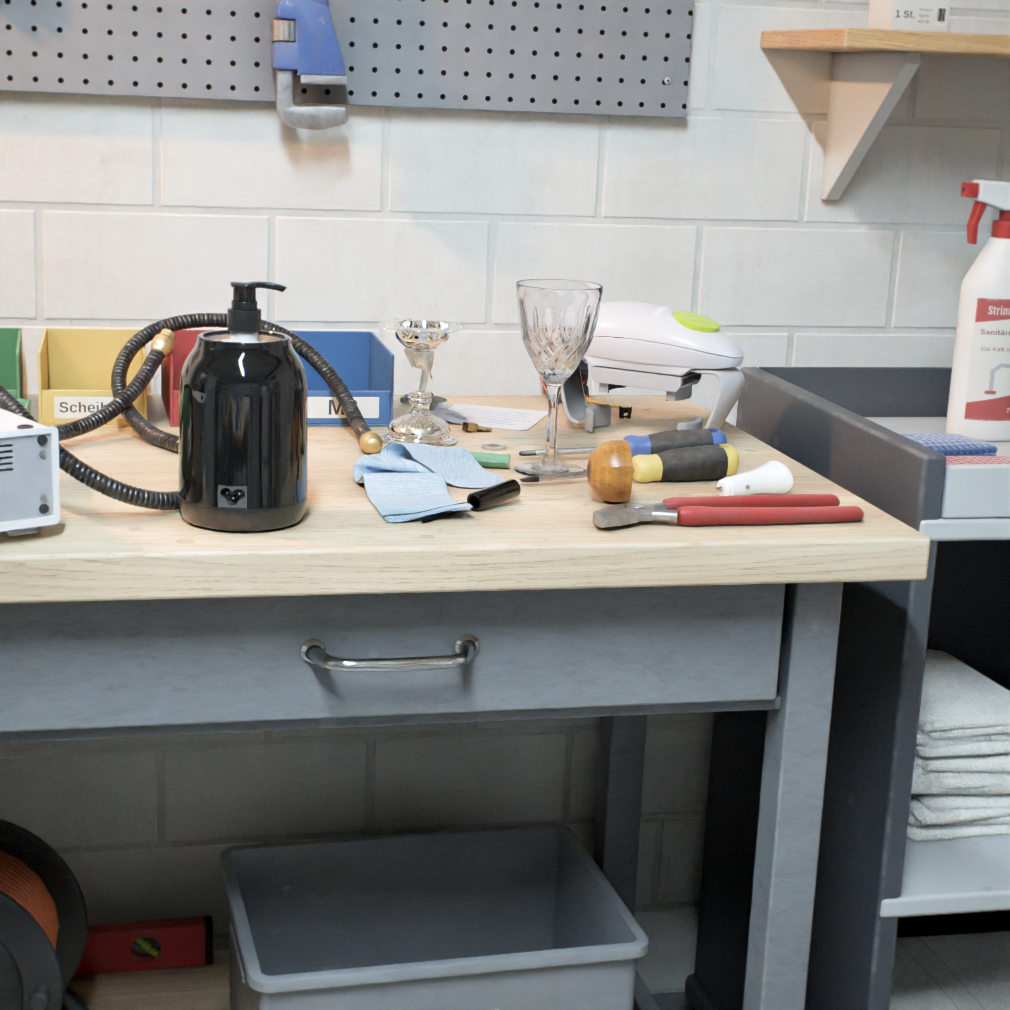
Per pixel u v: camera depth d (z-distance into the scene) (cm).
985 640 220.2
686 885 225.9
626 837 209.8
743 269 207.2
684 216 204.0
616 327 177.0
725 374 175.0
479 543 138.1
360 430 170.6
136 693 139.8
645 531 144.0
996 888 173.0
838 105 201.9
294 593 134.9
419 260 198.2
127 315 192.5
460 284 200.0
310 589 135.1
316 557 134.5
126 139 188.0
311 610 141.4
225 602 139.6
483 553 137.5
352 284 197.2
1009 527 162.7
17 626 136.3
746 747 203.8
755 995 161.8
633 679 149.3
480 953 201.5
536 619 146.0
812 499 153.0
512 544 138.3
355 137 193.3
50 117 185.7
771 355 210.6
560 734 216.7
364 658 139.5
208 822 209.1
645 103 197.5
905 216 210.1
